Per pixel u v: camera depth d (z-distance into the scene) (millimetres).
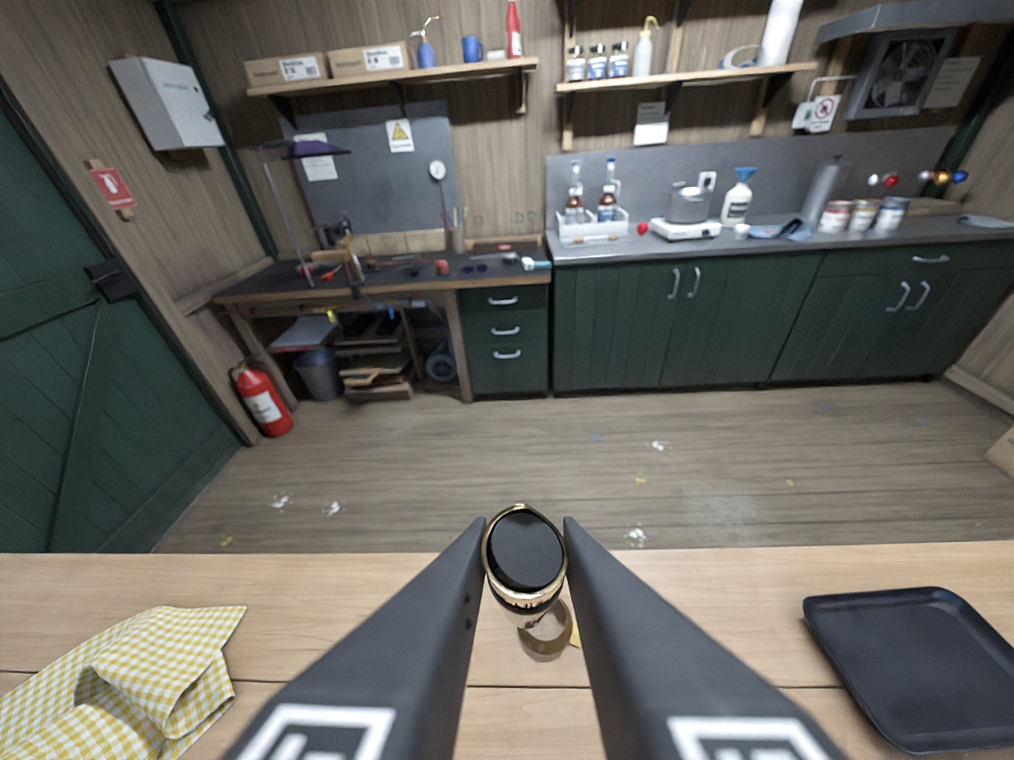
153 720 307
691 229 1630
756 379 1966
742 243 1578
